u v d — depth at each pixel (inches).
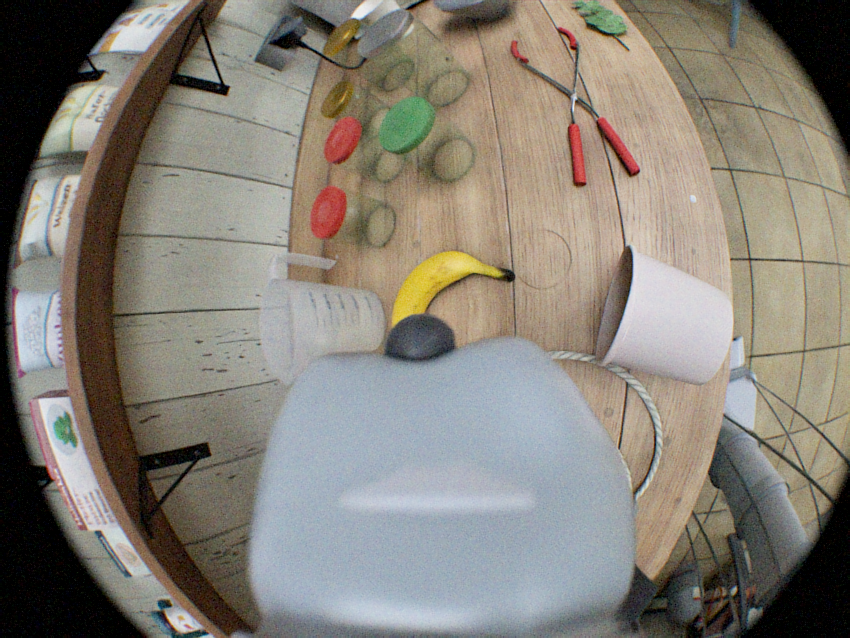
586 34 7.60
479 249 12.06
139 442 7.07
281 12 10.96
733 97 16.81
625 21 6.03
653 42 23.59
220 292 12.79
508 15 9.63
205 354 11.82
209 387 11.83
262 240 15.16
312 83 16.51
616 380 9.05
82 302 2.80
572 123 8.88
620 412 8.91
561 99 9.22
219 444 11.75
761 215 20.12
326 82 16.79
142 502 4.10
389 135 9.55
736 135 19.66
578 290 9.82
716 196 6.13
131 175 6.46
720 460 13.64
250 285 14.57
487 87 11.13
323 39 16.03
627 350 6.21
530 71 9.75
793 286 16.73
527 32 9.32
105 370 4.67
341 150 11.31
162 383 9.19
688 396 7.30
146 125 5.76
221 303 12.86
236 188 13.08
